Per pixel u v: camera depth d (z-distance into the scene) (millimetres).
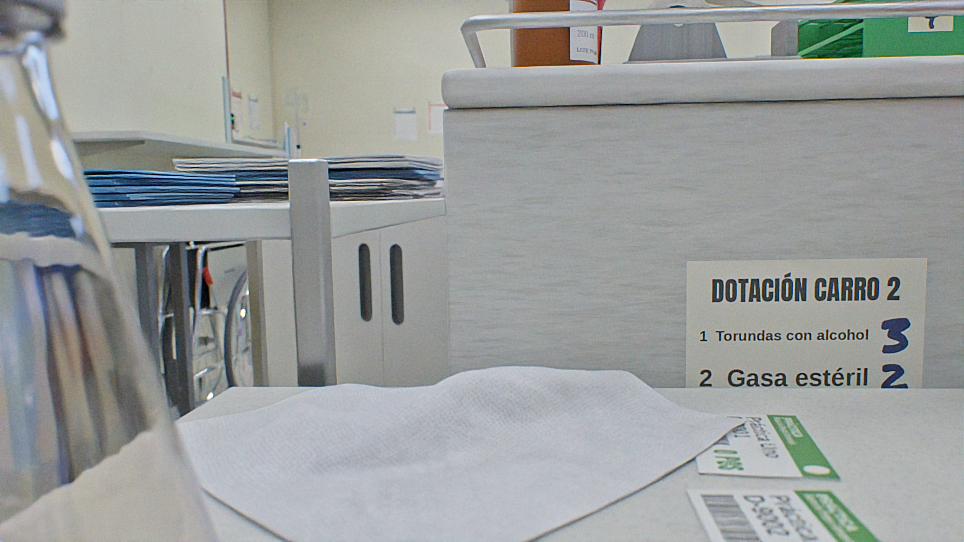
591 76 463
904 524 258
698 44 555
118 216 525
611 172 479
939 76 454
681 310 486
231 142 3404
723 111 472
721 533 251
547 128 478
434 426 338
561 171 480
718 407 400
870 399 410
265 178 998
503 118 478
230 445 342
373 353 1652
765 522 259
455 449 329
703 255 481
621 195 480
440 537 251
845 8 467
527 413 354
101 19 2437
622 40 6596
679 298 485
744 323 484
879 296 479
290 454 317
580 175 480
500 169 482
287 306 1802
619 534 254
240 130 6182
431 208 936
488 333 493
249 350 2965
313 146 6914
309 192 490
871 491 286
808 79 458
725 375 488
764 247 479
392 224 709
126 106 2575
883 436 349
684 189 478
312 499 284
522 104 473
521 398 358
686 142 475
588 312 489
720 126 473
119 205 561
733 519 262
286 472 310
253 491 293
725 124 472
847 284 479
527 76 465
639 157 477
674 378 491
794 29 548
